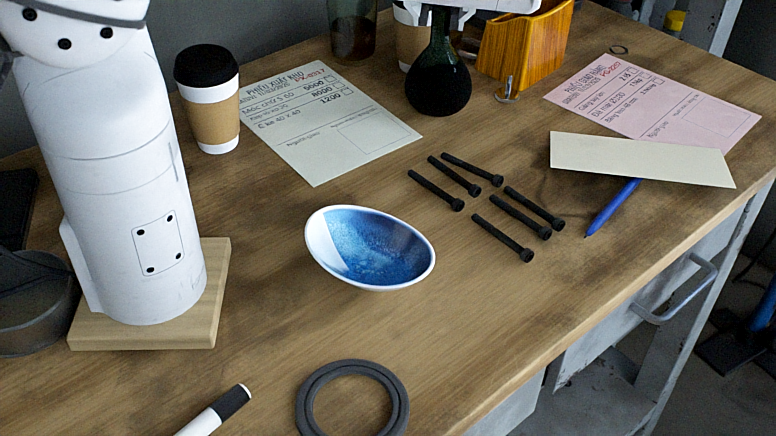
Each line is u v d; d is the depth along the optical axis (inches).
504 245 27.36
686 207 29.08
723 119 33.60
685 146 31.88
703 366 60.76
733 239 38.49
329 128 32.71
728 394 58.75
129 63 19.46
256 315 24.70
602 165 30.27
